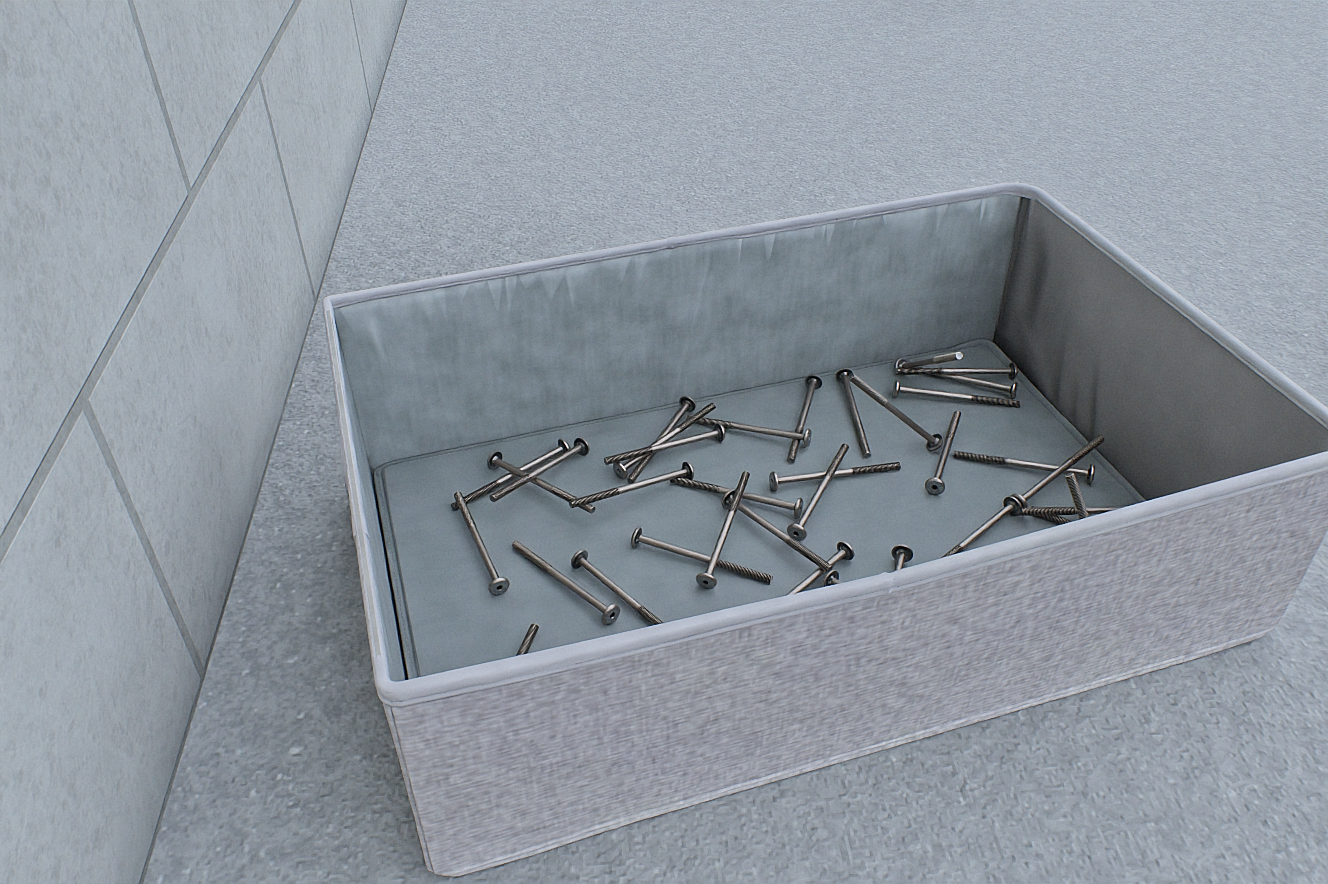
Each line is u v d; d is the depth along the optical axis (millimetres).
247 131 786
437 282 693
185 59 670
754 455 760
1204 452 662
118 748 521
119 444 544
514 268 704
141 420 572
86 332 516
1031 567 520
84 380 511
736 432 780
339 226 1060
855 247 778
